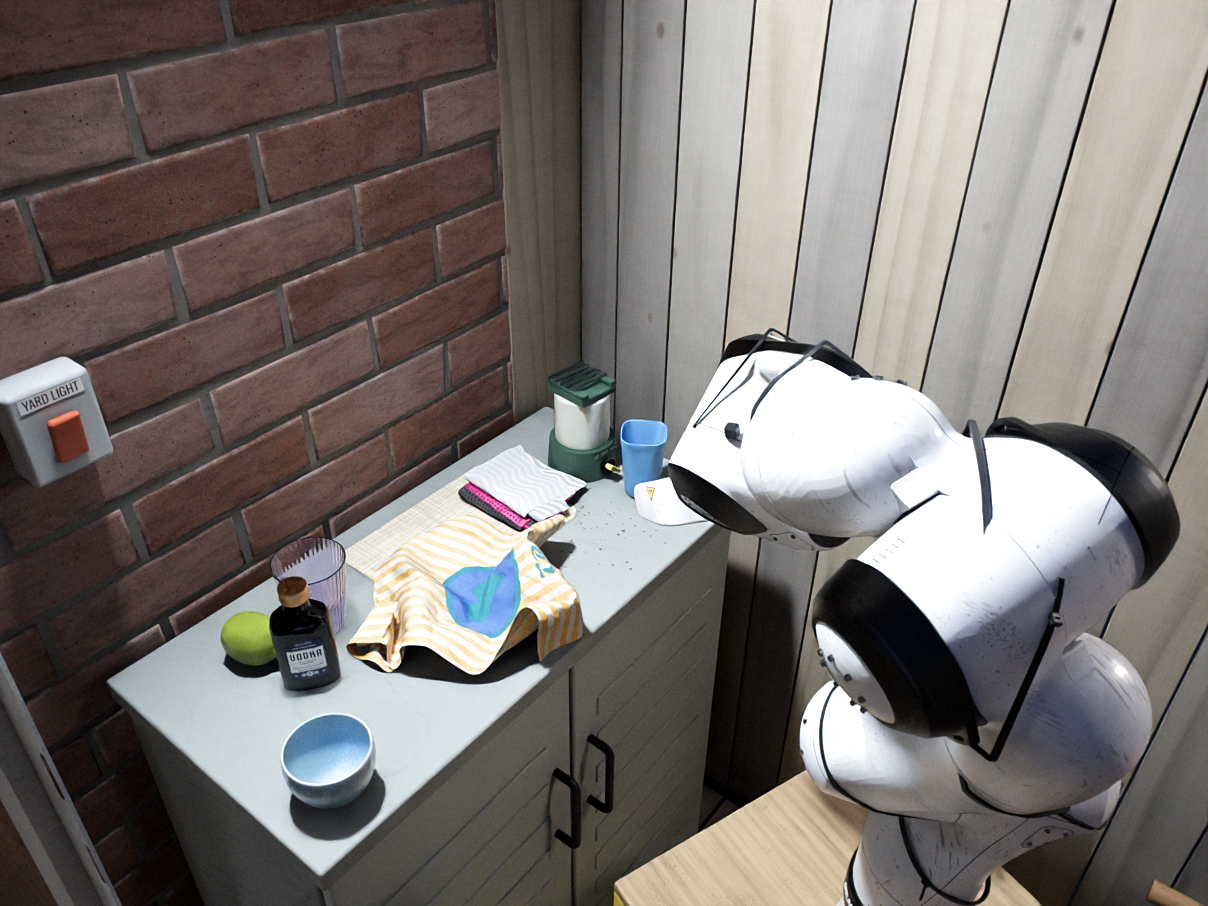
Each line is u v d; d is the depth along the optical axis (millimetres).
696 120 1306
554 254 1493
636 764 1463
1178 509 1134
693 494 911
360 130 1127
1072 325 1116
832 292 1294
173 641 1152
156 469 1077
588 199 1487
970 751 613
